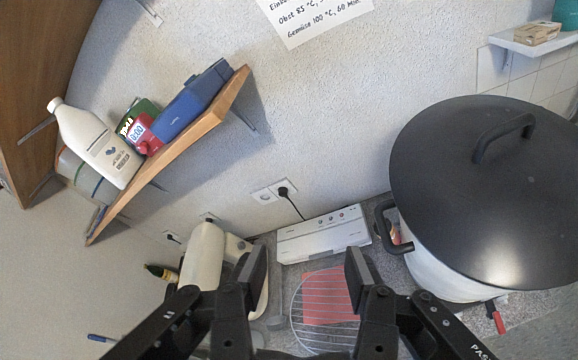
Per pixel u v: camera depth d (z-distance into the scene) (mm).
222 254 665
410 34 308
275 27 318
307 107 465
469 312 337
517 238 118
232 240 743
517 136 152
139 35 289
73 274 569
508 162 150
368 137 533
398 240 493
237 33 324
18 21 94
